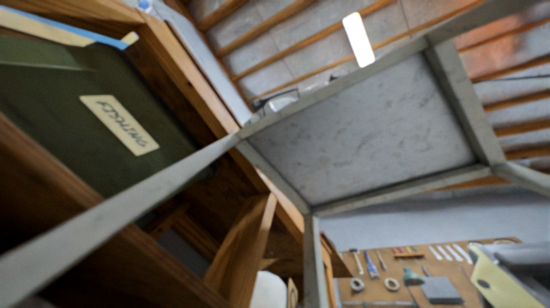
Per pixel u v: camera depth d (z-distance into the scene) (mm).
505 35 1467
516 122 1879
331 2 1773
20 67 229
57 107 244
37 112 225
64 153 230
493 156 334
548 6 1439
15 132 149
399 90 330
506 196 2238
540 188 275
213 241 832
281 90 2359
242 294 265
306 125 391
